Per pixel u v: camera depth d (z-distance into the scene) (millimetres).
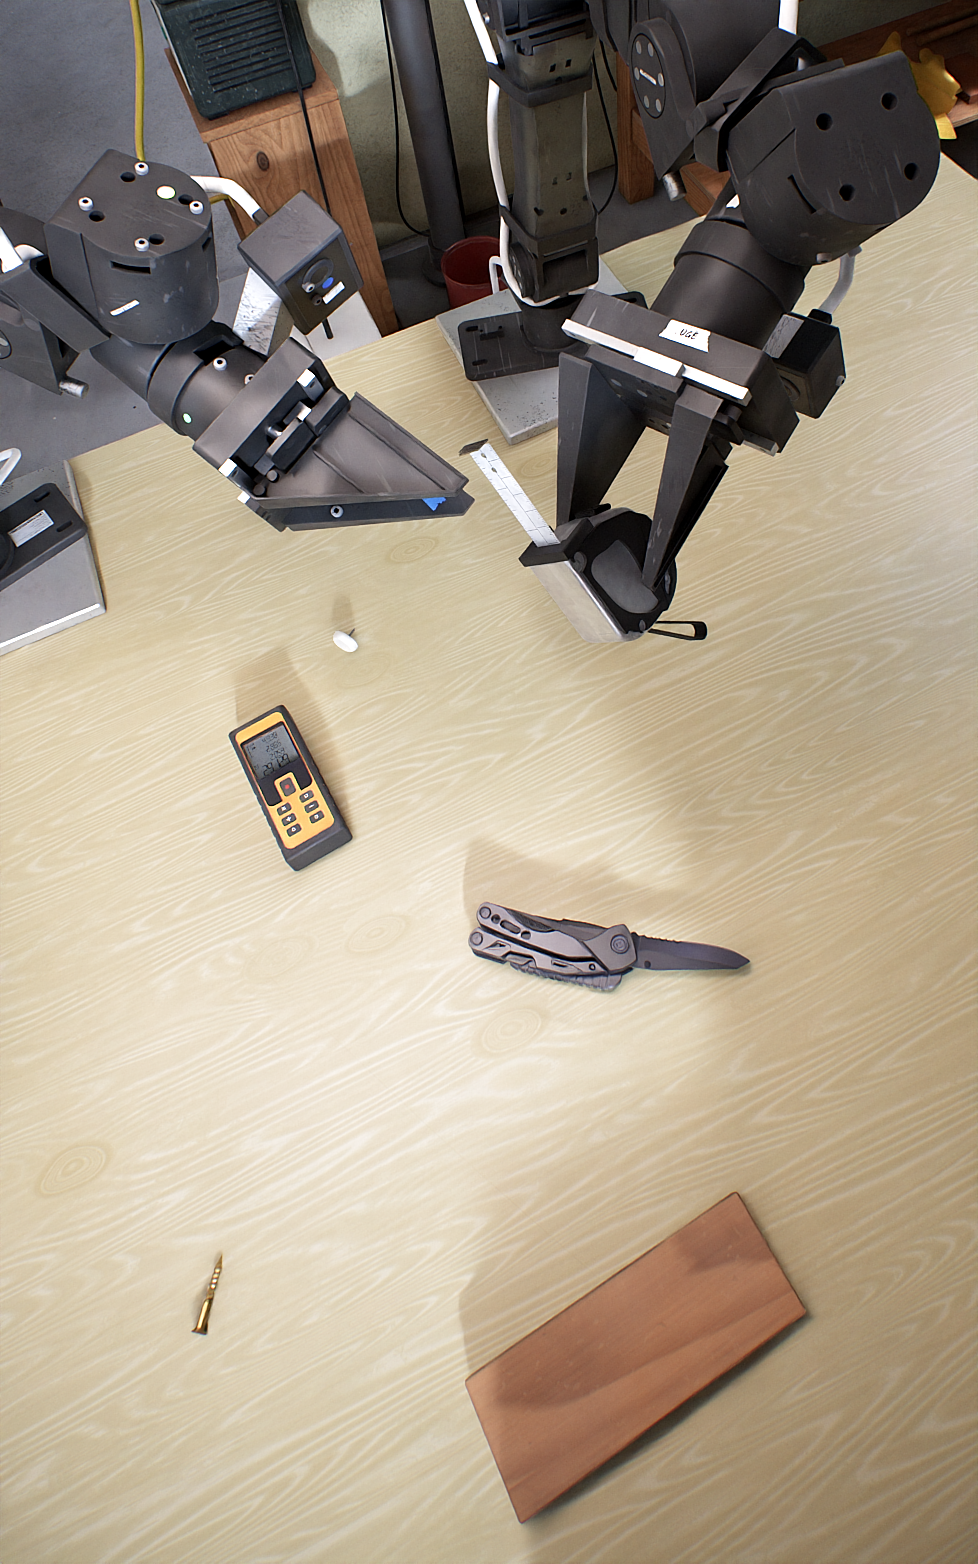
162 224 446
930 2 2488
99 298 464
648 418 498
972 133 2412
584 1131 614
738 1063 627
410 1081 640
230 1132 633
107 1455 551
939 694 751
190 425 506
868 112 382
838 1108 607
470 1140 618
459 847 723
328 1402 553
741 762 737
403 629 831
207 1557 524
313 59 1768
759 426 460
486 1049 646
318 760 773
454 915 696
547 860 711
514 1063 640
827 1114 606
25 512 913
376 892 711
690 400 431
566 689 785
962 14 2241
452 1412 546
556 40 668
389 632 831
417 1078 640
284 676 817
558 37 666
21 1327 587
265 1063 654
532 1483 512
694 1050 633
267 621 849
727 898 684
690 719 761
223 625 851
